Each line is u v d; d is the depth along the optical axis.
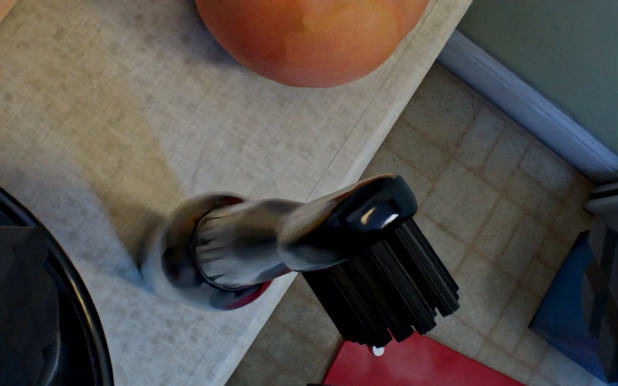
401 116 1.300
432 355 1.260
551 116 1.256
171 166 0.296
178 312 0.292
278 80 0.271
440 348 1.264
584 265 1.245
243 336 0.296
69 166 0.288
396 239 0.077
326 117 0.311
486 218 1.315
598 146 1.255
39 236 0.114
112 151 0.292
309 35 0.246
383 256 0.076
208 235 0.142
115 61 0.295
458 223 1.303
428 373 1.256
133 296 0.289
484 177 1.321
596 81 1.108
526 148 1.343
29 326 0.109
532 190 1.338
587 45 1.045
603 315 0.108
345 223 0.075
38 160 0.286
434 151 1.306
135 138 0.294
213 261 0.140
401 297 0.076
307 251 0.080
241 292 0.162
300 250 0.081
